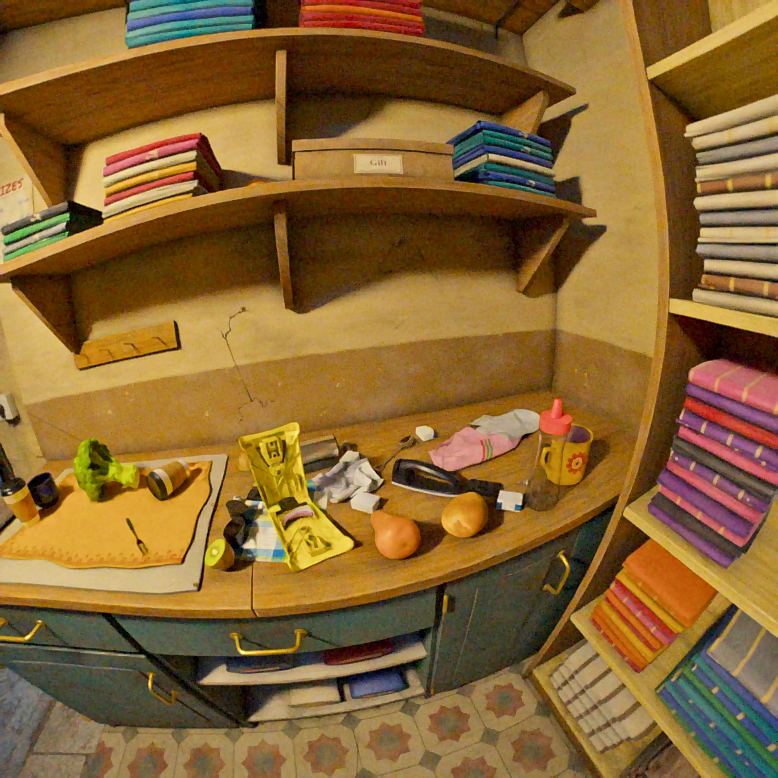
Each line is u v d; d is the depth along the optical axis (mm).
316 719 629
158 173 407
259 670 494
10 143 284
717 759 160
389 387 921
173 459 723
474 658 602
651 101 236
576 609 553
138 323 680
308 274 778
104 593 304
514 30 633
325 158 481
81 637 304
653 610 353
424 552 460
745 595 196
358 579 414
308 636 414
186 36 314
